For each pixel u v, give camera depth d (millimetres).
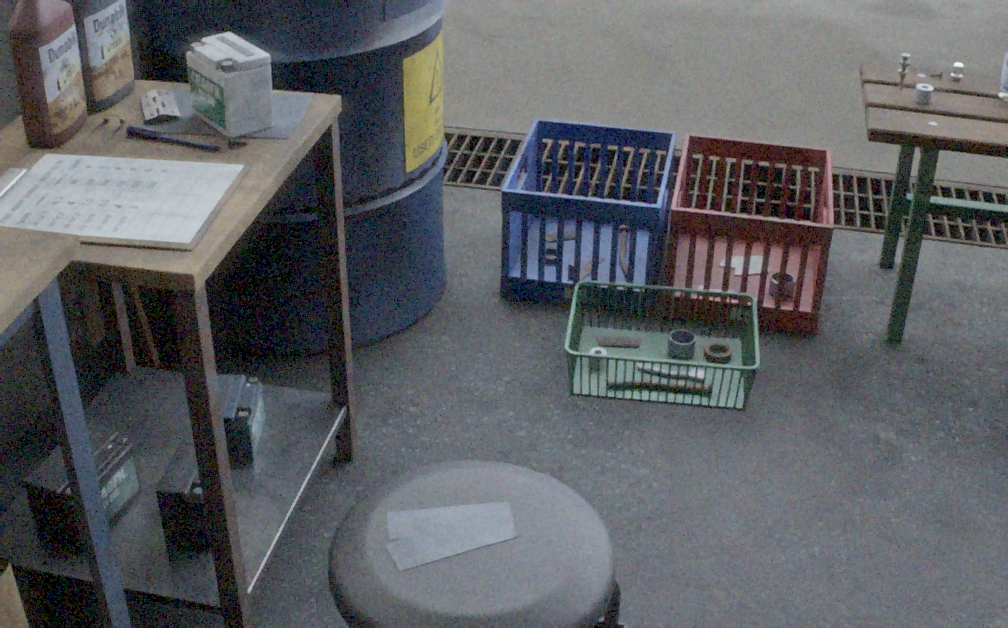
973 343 2446
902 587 1872
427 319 2495
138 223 1459
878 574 1897
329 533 1966
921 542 1957
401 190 2304
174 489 1708
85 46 1687
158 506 1721
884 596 1856
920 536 1969
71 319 2286
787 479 2090
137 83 1841
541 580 1335
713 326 2486
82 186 1541
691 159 2710
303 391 2085
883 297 2589
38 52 1573
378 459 2124
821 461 2131
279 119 1724
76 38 1661
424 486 1464
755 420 2228
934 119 2259
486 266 2673
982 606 1835
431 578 1335
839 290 2610
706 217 2383
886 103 2316
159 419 2013
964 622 1807
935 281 2648
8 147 1652
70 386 1184
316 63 2080
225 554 1601
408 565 1350
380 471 2097
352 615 1318
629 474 2099
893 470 2110
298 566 1902
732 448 2160
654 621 1815
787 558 1928
